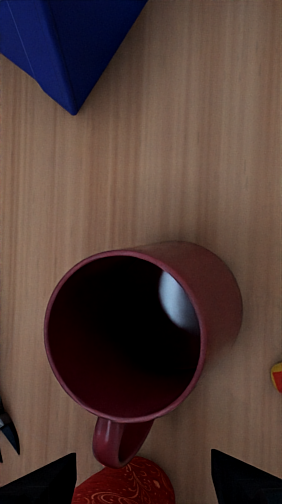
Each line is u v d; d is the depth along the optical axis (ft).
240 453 1.261
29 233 1.384
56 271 1.368
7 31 1.243
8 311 1.409
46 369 1.387
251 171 1.227
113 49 1.282
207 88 1.246
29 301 1.392
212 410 1.274
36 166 1.370
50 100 1.352
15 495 0.572
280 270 1.219
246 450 1.257
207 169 1.253
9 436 1.411
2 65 1.383
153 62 1.277
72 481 0.771
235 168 1.236
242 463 0.725
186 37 1.254
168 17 1.263
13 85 1.377
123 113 1.302
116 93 1.305
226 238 1.248
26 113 1.371
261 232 1.226
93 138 1.326
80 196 1.342
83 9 1.105
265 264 1.227
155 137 1.283
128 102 1.298
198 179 1.260
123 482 1.166
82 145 1.334
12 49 1.305
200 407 1.282
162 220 1.287
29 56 1.231
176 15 1.258
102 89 1.314
